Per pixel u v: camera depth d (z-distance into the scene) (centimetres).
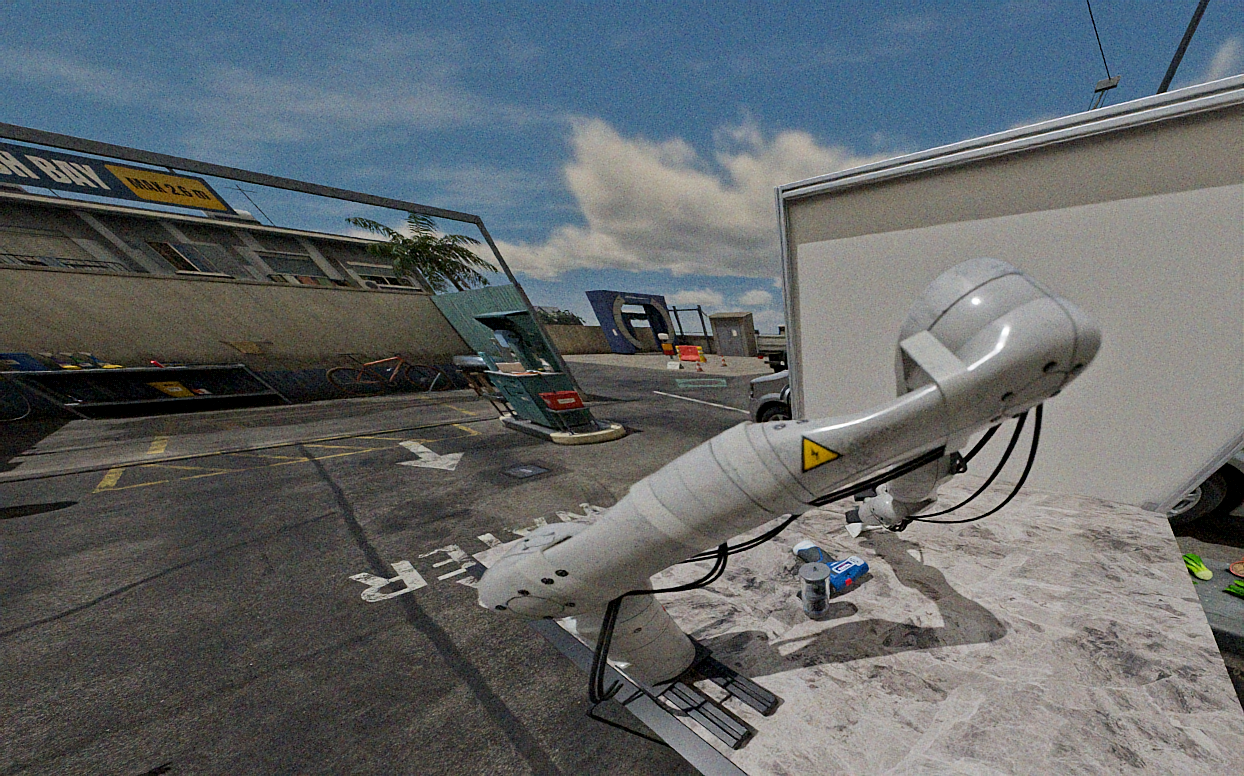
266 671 126.8
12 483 276.6
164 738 105.8
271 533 212.7
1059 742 42.1
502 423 475.2
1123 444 93.2
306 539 206.7
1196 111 55.6
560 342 1928.6
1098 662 52.5
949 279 17.8
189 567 181.6
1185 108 55.1
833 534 85.6
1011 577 70.9
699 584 33.0
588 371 1132.6
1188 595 66.5
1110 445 94.9
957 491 110.2
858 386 122.5
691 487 20.8
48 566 181.2
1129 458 94.7
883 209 85.2
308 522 225.0
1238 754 41.0
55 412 475.3
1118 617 61.0
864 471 22.2
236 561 186.7
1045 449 104.5
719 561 32.3
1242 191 58.9
